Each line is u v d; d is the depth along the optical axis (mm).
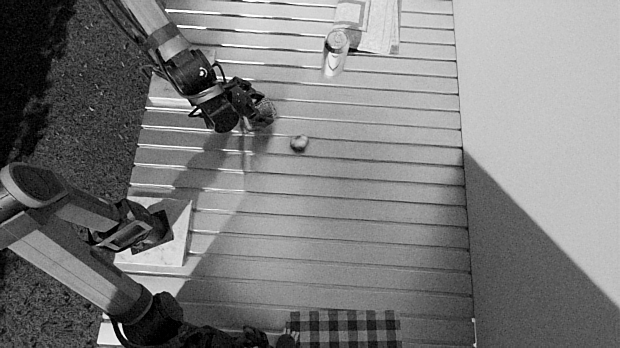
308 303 743
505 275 641
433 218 797
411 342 732
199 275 756
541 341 538
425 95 884
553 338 514
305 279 757
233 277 756
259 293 748
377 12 923
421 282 758
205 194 806
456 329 733
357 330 729
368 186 816
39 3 1901
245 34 926
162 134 845
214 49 912
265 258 779
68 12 1888
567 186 507
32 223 366
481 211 740
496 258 673
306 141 811
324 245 777
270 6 952
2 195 346
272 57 908
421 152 841
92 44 1834
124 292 456
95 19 1878
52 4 1900
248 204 801
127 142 1687
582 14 499
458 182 822
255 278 756
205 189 819
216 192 819
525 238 592
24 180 362
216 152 847
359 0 933
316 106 871
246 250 772
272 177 819
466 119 836
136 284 485
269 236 793
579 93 496
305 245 777
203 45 925
